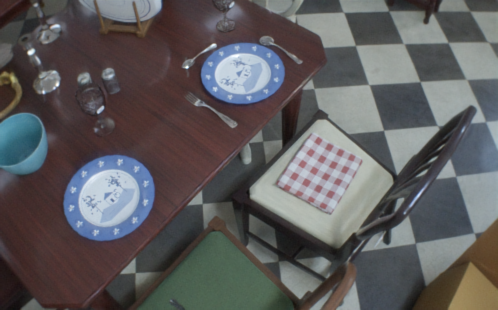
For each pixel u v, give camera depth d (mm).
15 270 1085
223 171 2120
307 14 2707
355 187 1512
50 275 1079
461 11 2735
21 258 1104
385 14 2704
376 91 2358
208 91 1363
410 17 2690
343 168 1532
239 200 1536
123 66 1467
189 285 1347
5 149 1235
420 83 2386
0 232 1146
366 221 1304
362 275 1824
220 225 1493
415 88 2366
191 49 1496
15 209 1185
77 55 1509
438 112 2274
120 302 1787
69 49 1529
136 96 1392
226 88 1387
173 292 1336
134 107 1368
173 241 1936
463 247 1864
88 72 1460
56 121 1352
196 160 1258
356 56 2502
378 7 2742
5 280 1352
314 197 1474
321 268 1850
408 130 2216
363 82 2394
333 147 1577
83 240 1133
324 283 1062
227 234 1475
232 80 1405
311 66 1438
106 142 1301
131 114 1354
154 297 1331
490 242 1283
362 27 2636
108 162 1237
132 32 1552
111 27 1560
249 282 1349
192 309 1304
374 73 2429
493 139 2172
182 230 1963
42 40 1549
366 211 1471
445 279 1496
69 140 1310
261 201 1512
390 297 1765
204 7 1616
